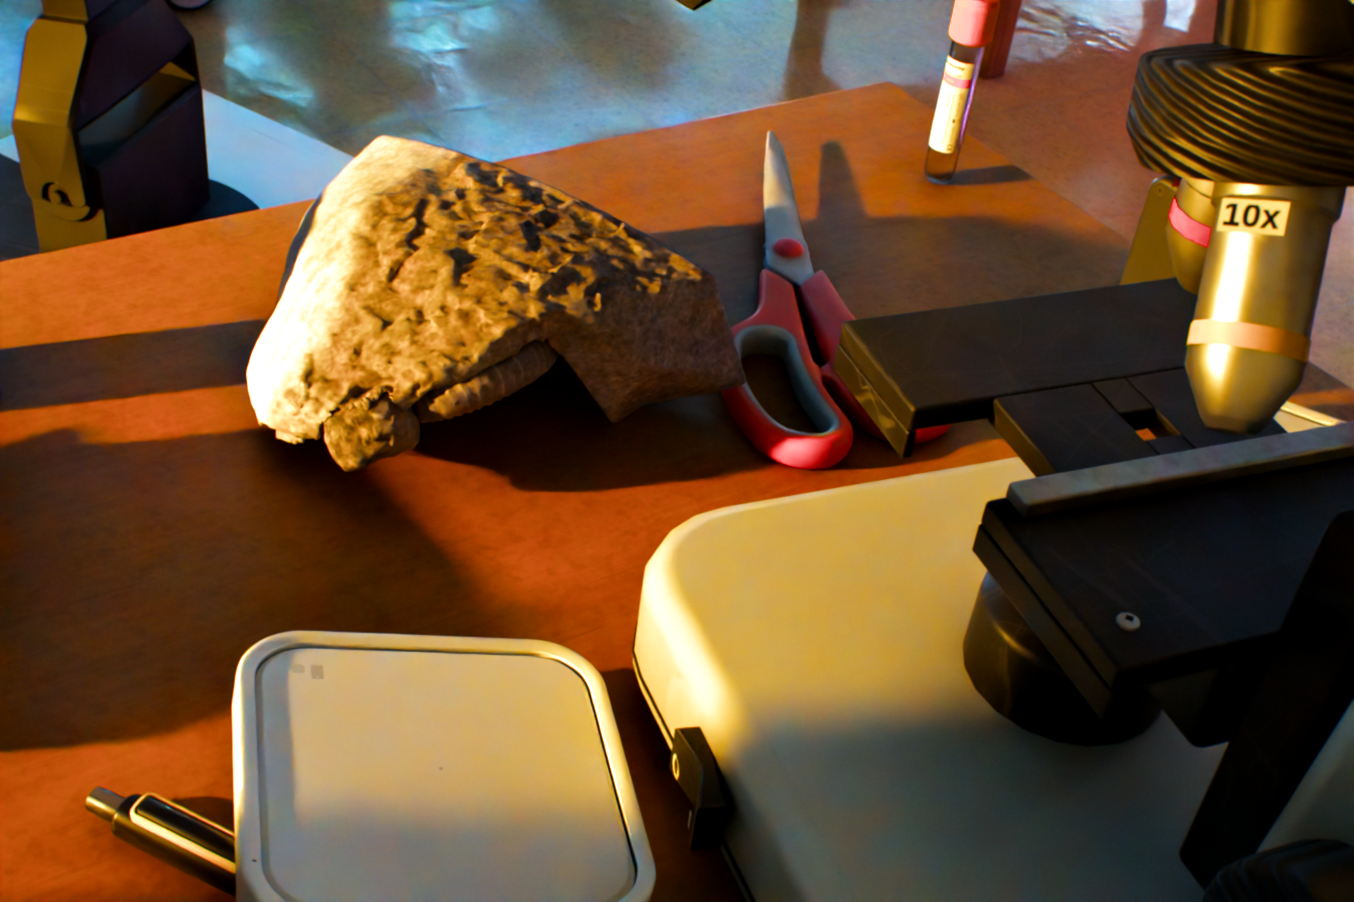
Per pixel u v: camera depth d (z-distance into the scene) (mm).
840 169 675
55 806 383
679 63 2539
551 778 383
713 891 385
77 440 487
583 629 448
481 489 490
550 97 2400
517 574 462
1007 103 2557
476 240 483
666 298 491
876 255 623
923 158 691
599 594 460
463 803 370
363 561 460
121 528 459
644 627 405
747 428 519
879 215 648
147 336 531
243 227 589
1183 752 372
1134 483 321
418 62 2442
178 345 529
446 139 2265
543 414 522
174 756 398
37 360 515
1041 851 345
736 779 361
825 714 369
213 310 547
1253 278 269
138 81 694
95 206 684
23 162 672
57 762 393
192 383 515
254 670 387
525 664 414
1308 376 590
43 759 393
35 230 739
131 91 693
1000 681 372
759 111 709
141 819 368
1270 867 250
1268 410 272
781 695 372
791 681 376
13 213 748
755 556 409
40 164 670
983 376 352
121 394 506
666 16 2674
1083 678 296
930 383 347
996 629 368
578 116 2362
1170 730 377
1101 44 2783
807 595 400
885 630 393
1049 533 312
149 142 707
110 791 378
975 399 345
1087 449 335
